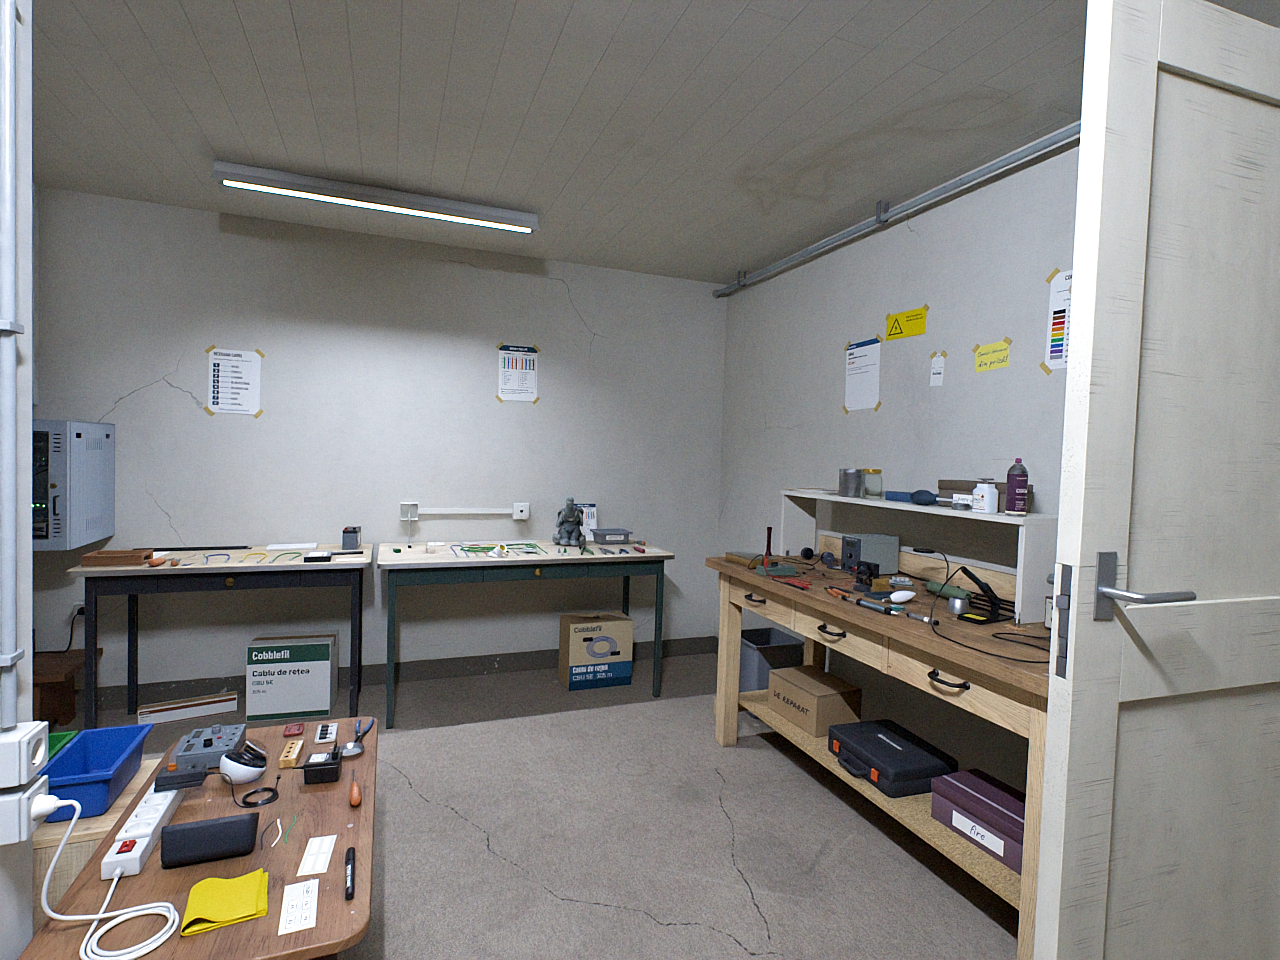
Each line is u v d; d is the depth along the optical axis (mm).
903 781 1972
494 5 1502
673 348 3797
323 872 1177
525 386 3486
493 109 1965
